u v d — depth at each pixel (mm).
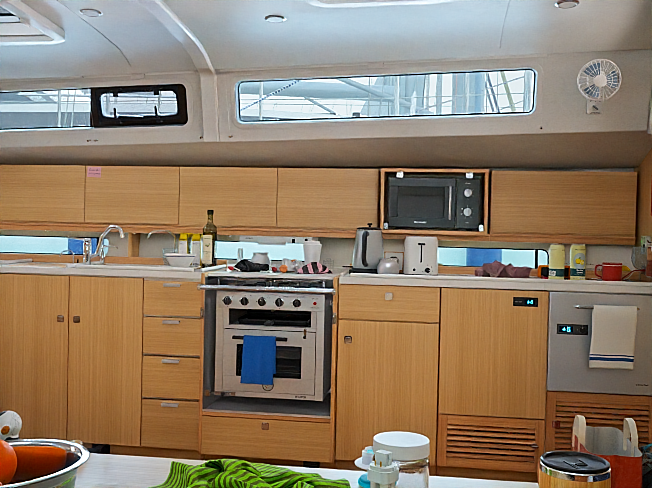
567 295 3354
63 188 4219
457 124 3626
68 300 3695
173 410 3629
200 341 3553
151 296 3636
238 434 3537
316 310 3520
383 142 3771
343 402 3517
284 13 3166
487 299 3417
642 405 3538
